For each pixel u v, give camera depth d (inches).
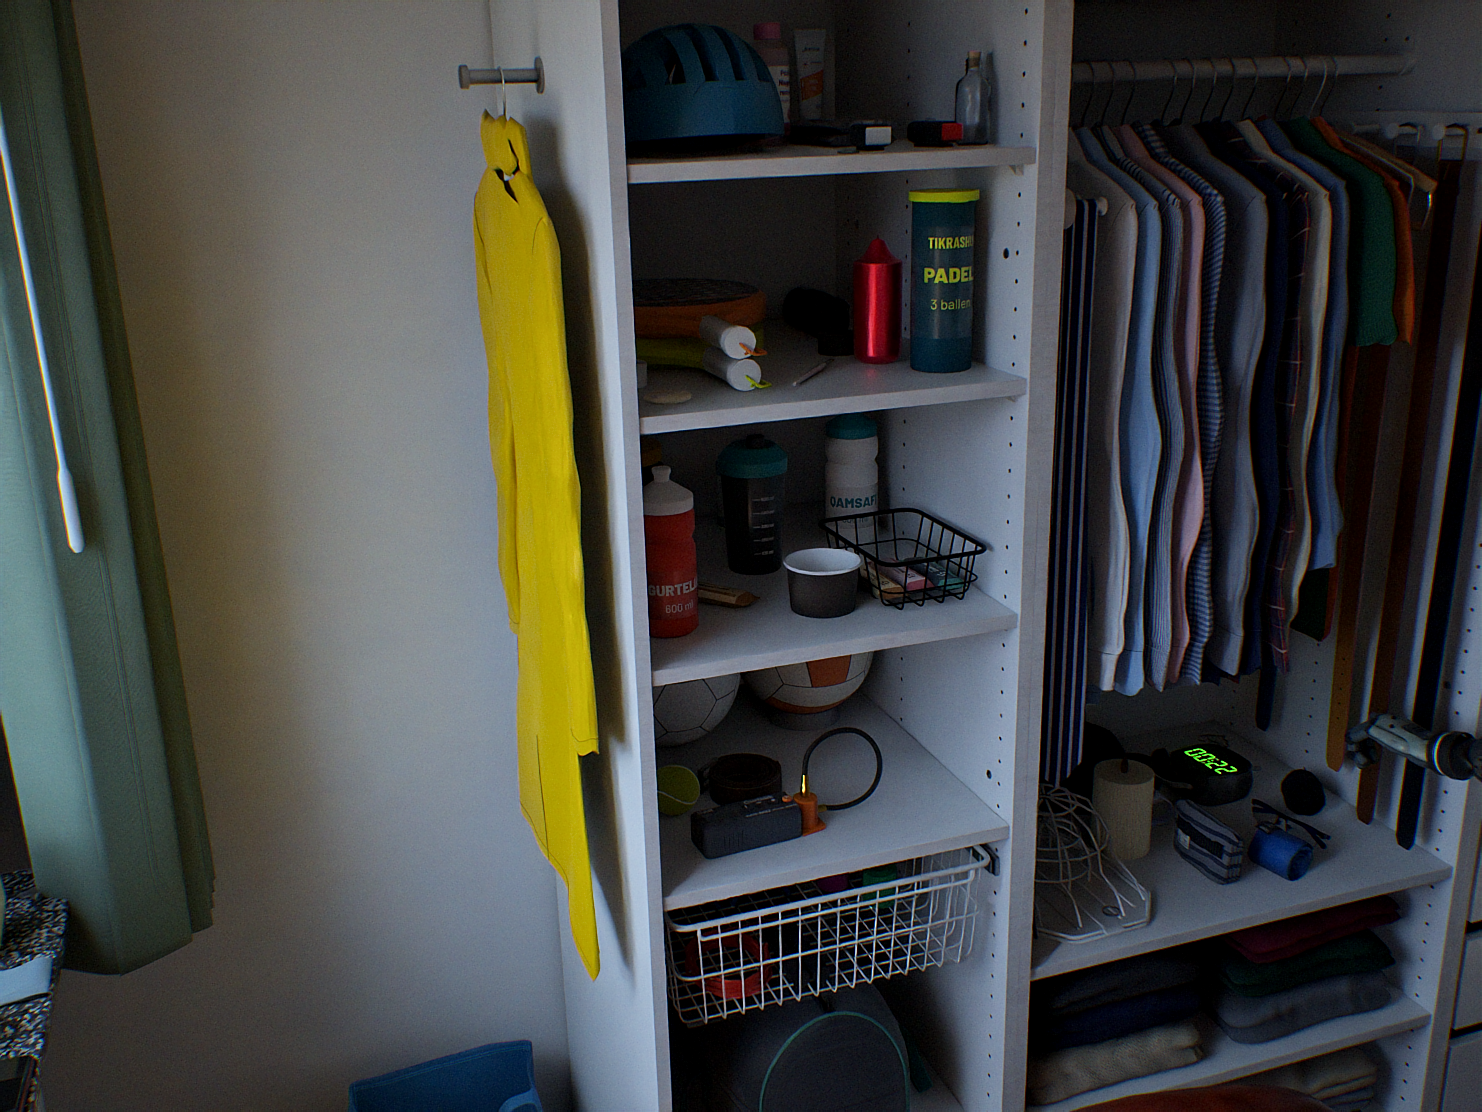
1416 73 78.82
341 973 87.20
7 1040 59.87
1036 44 60.43
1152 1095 51.90
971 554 68.54
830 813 73.37
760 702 86.74
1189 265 68.53
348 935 86.62
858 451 77.14
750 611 69.39
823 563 70.71
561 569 62.98
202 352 74.27
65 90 61.82
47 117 60.64
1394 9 79.71
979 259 67.35
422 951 88.61
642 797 64.03
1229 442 72.82
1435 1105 89.22
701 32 60.10
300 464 77.57
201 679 79.16
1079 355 66.60
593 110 56.50
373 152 74.23
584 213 60.12
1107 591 72.43
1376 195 71.05
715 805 74.49
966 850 76.95
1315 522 75.22
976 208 67.01
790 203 81.49
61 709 66.86
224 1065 86.38
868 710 85.24
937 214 64.08
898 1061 75.27
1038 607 68.26
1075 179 69.96
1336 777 92.08
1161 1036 81.48
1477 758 74.24
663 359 68.08
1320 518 74.85
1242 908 80.00
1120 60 85.80
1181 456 69.42
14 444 63.21
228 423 75.72
